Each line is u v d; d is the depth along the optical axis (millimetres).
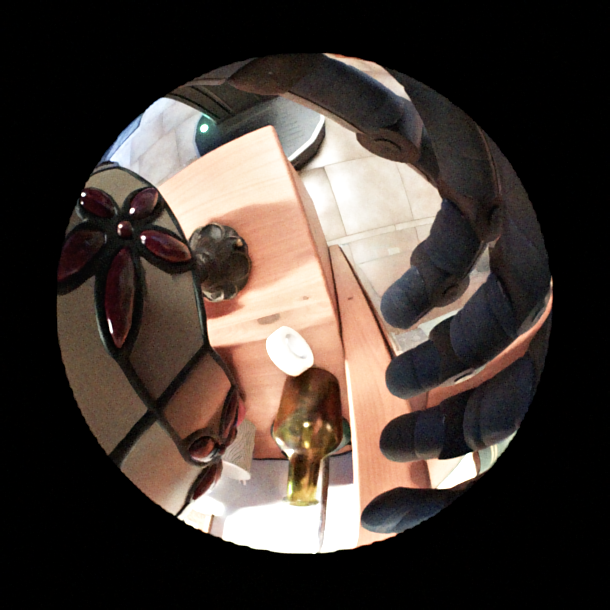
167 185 216
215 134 582
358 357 205
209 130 573
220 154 202
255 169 208
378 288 610
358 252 853
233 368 308
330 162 818
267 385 314
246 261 240
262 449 391
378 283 605
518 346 125
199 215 231
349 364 200
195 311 56
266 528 220
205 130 572
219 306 272
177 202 225
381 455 103
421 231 792
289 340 262
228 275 232
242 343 290
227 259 226
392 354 194
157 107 598
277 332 243
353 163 810
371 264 588
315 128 566
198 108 389
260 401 329
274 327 276
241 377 313
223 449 60
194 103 346
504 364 133
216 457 56
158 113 644
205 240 220
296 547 148
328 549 126
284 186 215
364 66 492
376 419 132
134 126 631
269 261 246
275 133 193
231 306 271
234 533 187
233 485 352
